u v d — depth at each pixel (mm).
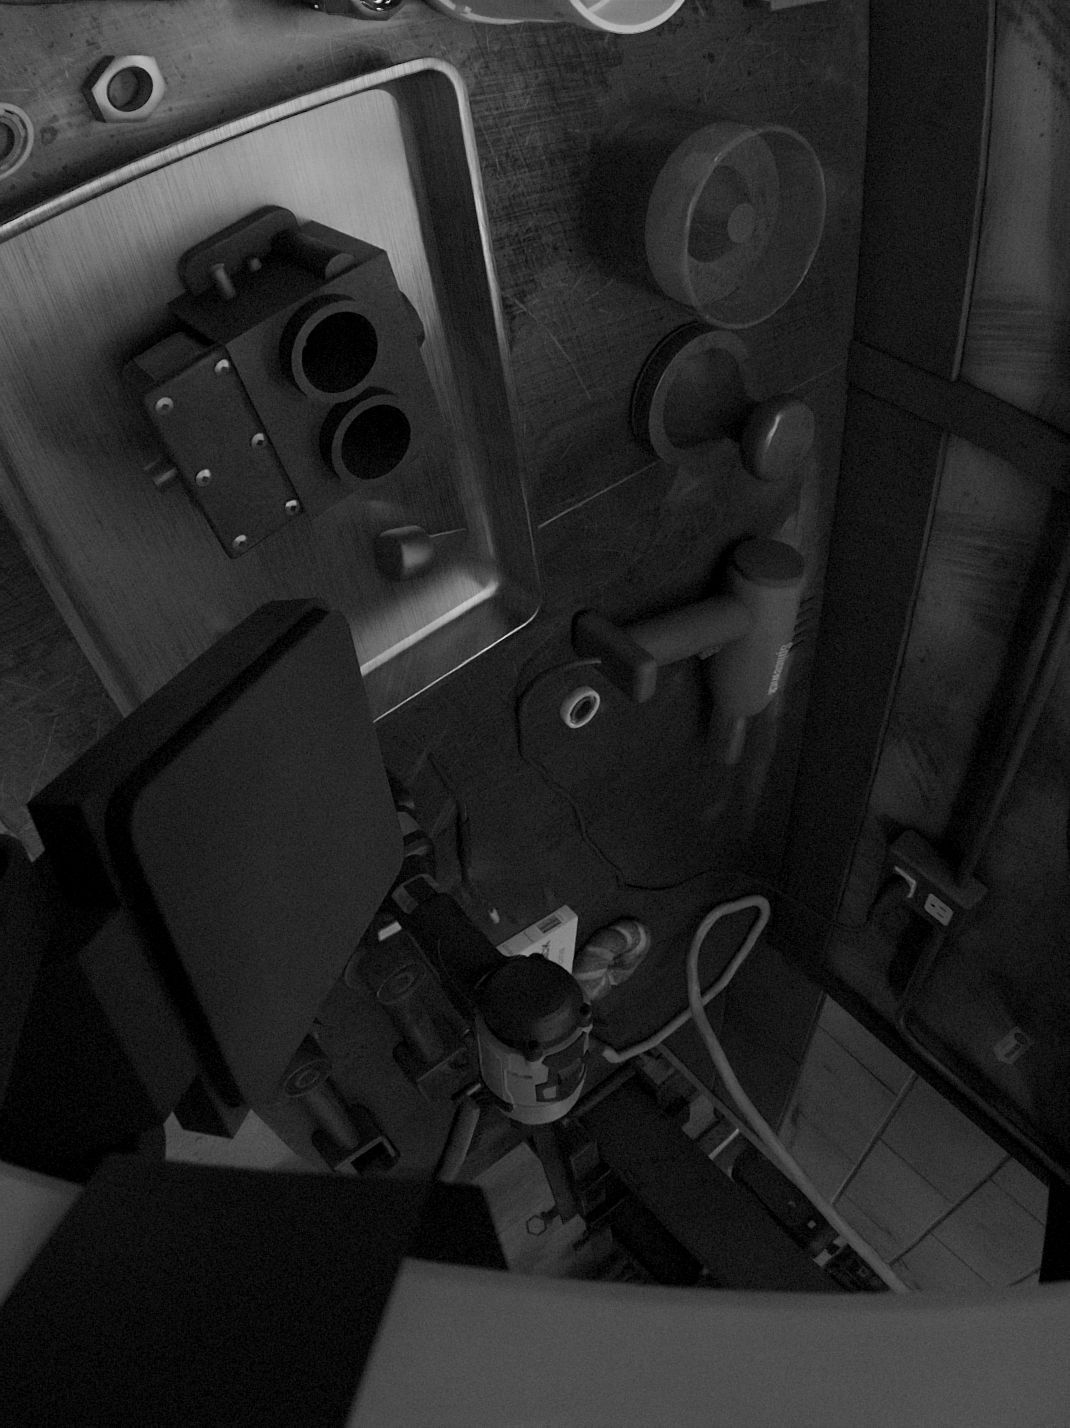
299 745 85
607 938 1073
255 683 79
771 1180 3881
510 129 486
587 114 508
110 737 70
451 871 838
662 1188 1339
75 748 529
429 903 607
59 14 313
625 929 1090
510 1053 522
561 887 978
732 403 644
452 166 449
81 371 416
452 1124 1148
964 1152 1418
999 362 687
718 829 1145
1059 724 822
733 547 840
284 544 546
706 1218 1301
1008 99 550
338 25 395
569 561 715
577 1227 5592
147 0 334
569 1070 535
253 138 403
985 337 685
